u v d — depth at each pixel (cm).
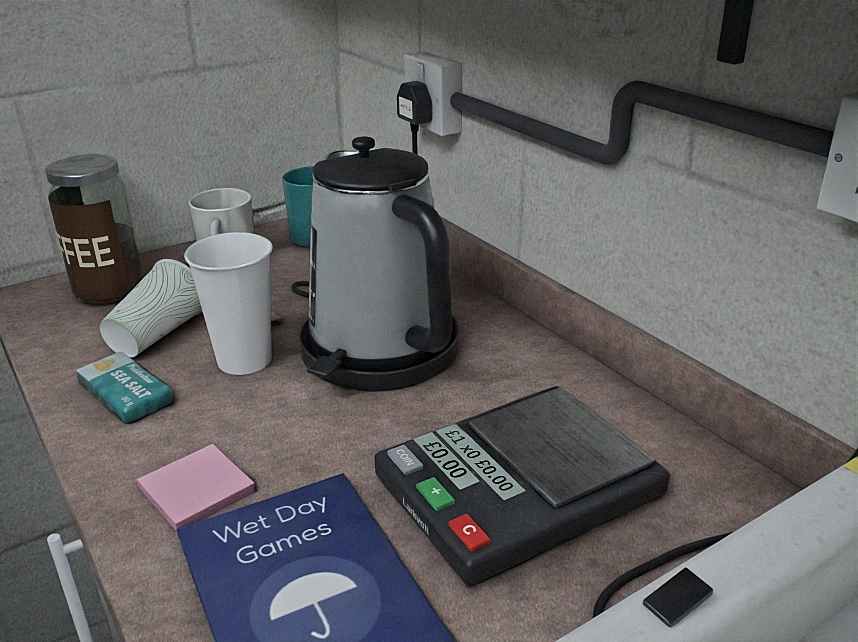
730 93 69.8
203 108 117.8
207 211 107.3
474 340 96.4
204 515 71.1
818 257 67.2
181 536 68.2
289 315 102.2
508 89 94.4
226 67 117.2
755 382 76.3
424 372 88.3
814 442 70.7
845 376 68.2
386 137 121.2
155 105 113.9
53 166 99.9
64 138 109.1
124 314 91.8
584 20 81.5
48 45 103.7
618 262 87.2
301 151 129.1
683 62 73.0
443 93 100.5
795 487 73.6
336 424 82.7
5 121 104.4
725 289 76.2
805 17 62.4
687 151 75.4
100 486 75.1
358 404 85.6
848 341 67.1
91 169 98.8
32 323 101.4
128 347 93.8
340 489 72.9
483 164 102.7
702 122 73.1
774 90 66.3
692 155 75.0
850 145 58.9
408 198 79.7
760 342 74.5
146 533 69.8
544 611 62.1
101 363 89.5
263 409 85.1
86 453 79.2
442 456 73.3
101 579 65.6
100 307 104.7
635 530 69.3
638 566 65.0
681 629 30.8
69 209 98.1
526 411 78.0
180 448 79.7
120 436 81.5
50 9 102.2
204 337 97.9
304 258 116.5
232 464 75.9
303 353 91.3
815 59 62.7
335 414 84.1
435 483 69.6
